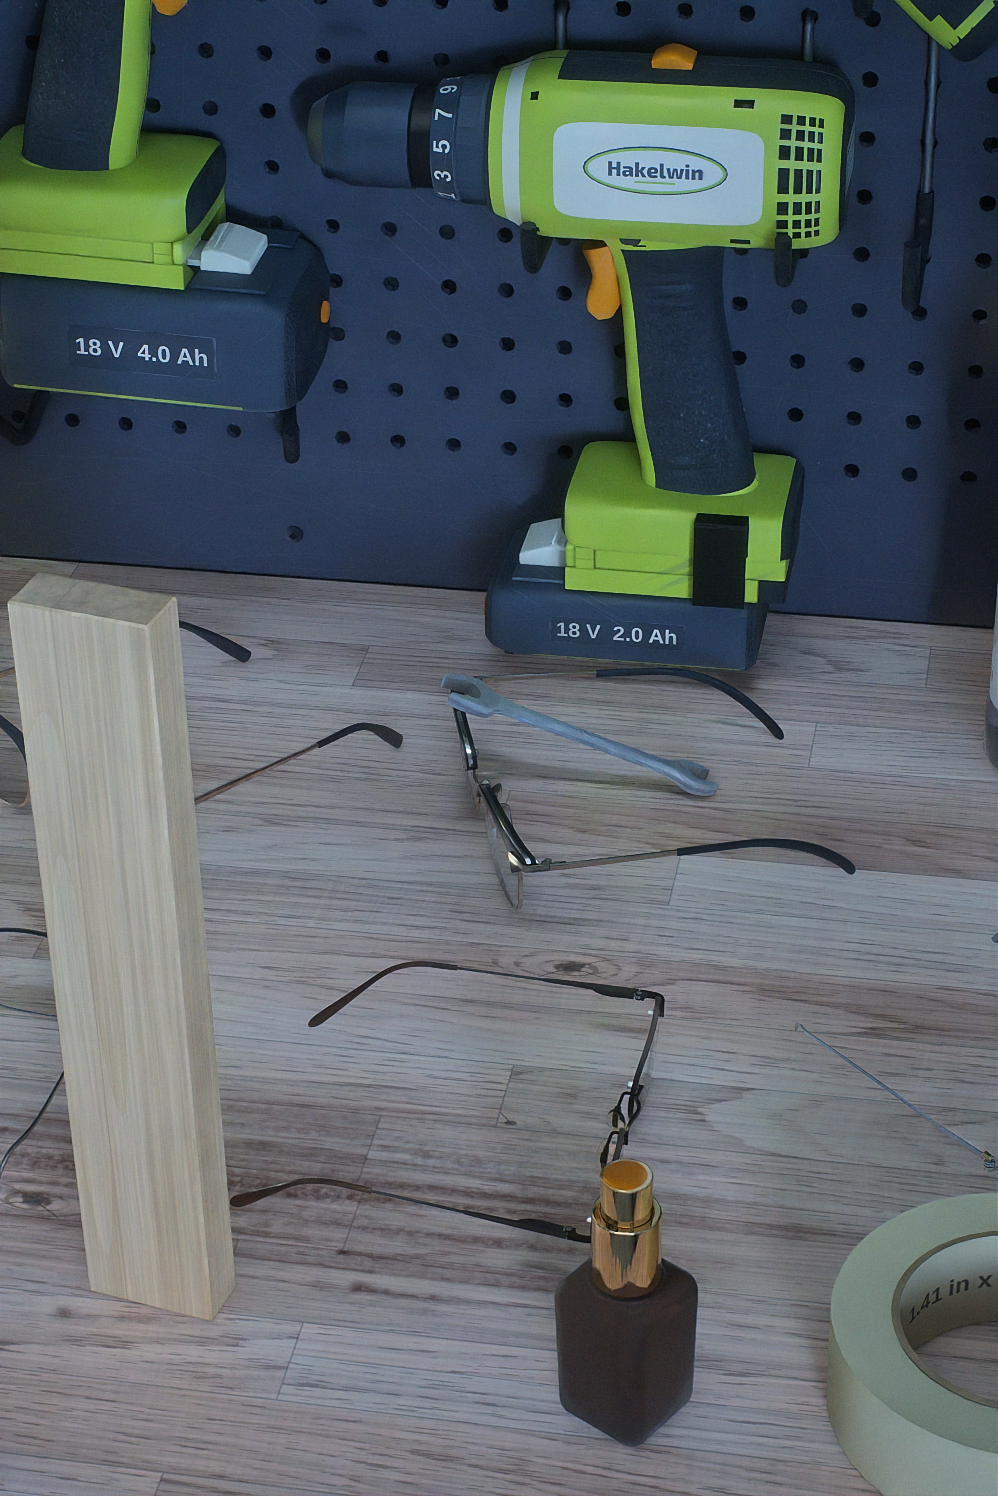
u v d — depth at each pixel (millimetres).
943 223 1272
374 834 1235
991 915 1179
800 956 1158
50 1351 984
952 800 1248
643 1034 1119
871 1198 1039
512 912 1187
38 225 1259
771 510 1282
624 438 1352
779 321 1309
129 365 1283
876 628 1368
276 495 1400
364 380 1360
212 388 1282
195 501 1409
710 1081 1095
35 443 1409
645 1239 909
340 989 1146
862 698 1317
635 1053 1110
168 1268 987
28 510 1428
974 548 1348
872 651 1351
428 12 1265
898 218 1274
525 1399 961
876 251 1284
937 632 1364
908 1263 957
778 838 1227
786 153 1201
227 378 1278
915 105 1247
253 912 1190
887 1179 1047
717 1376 968
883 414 1323
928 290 1289
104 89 1242
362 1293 1004
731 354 1278
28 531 1435
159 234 1252
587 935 1173
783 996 1137
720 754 1281
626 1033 1120
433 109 1230
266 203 1324
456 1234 1028
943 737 1289
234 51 1289
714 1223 1030
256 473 1395
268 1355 980
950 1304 977
